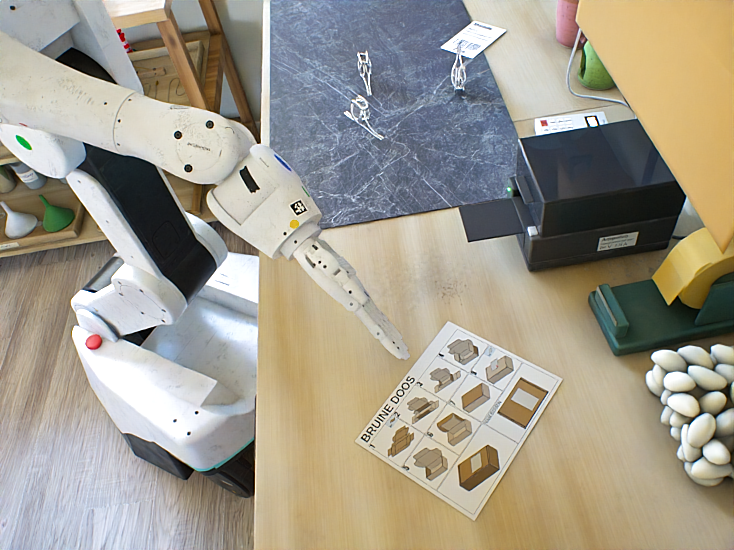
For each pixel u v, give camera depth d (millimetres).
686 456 627
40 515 1667
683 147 561
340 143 1071
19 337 2080
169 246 1231
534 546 623
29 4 844
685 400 628
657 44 585
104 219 1141
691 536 609
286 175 718
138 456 1671
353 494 683
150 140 718
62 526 1639
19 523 1660
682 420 642
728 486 634
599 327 774
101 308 1459
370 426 730
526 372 747
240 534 1564
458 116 1074
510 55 1174
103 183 1057
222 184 735
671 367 659
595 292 780
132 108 727
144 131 720
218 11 2175
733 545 598
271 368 802
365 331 819
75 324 2083
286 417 754
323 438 730
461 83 1117
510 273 847
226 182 731
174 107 719
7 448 1813
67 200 2292
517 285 832
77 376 1945
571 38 1139
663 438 675
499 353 769
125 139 732
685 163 561
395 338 724
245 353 1551
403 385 759
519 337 781
